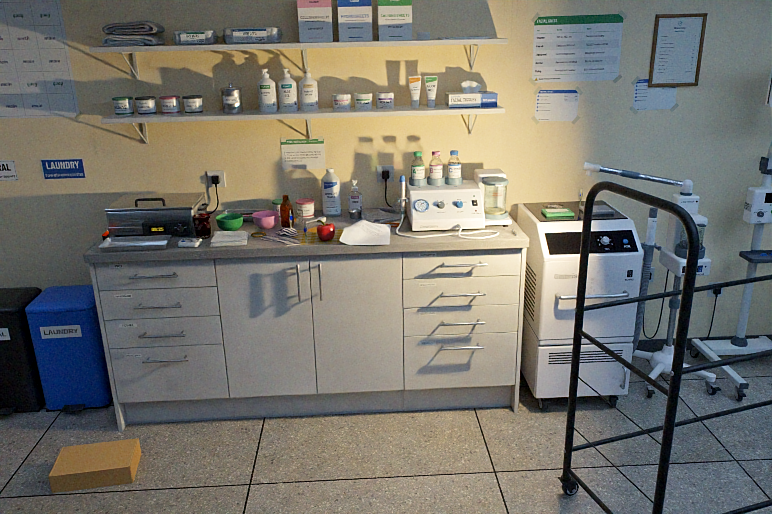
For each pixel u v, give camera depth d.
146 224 2.912
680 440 2.938
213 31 2.925
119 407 3.053
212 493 2.666
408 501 2.598
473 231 2.948
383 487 2.679
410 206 2.957
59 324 3.109
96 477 2.699
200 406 3.137
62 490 2.691
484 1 3.072
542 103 3.238
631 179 3.390
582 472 2.744
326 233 2.824
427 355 3.038
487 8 3.083
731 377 3.254
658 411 3.156
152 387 3.019
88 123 3.160
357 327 2.973
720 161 3.384
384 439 2.986
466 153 3.302
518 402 3.147
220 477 2.759
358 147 3.264
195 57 3.087
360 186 3.329
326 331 2.972
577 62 3.183
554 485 2.671
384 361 3.037
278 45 2.885
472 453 2.877
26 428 3.129
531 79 3.198
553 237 2.929
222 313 2.917
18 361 3.160
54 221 3.307
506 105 3.234
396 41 2.905
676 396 1.931
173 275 2.804
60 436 3.062
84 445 2.852
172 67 3.097
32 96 3.107
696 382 3.399
